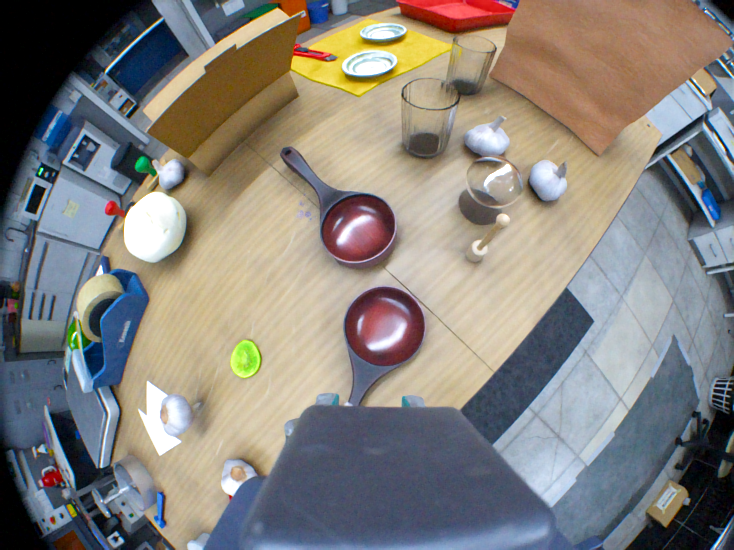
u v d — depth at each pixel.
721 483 0.902
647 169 1.354
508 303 0.313
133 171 0.882
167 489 0.267
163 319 0.277
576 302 1.262
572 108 0.283
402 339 0.296
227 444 0.283
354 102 0.303
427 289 0.306
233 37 0.096
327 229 0.281
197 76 0.103
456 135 0.313
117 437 0.256
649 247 1.324
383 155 0.305
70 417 0.598
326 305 0.298
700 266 1.382
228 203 0.288
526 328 0.314
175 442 0.273
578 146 0.329
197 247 0.284
